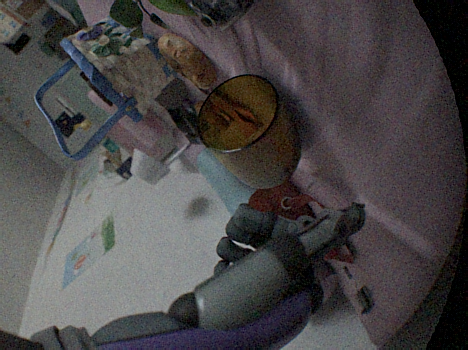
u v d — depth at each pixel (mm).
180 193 1533
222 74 275
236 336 78
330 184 191
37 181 4221
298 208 336
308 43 87
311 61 98
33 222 3379
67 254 2288
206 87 294
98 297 1456
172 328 86
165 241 1343
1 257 2501
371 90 63
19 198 3513
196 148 1295
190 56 259
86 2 480
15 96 4663
